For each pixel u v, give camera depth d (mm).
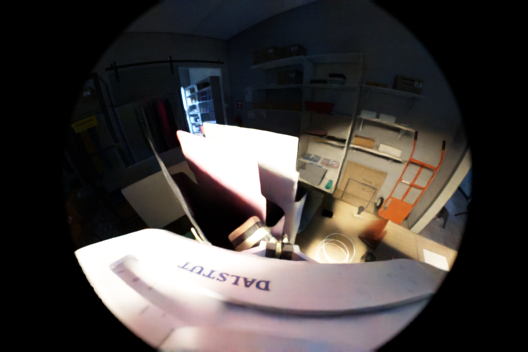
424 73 648
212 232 446
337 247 452
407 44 615
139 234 60
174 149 1385
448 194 705
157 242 59
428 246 342
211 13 1053
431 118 786
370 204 1581
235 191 171
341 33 971
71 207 509
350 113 1411
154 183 907
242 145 226
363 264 58
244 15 1220
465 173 535
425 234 1027
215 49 1937
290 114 2008
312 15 1010
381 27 679
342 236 492
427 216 926
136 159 1690
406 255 351
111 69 887
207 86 2859
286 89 1834
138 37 944
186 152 266
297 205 214
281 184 204
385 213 1347
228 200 210
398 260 55
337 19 891
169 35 1248
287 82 1519
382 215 1380
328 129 1709
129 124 1400
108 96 1017
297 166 2021
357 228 515
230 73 2388
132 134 1487
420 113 854
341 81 1145
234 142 238
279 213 203
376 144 1357
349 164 1682
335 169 1655
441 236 916
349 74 1186
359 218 561
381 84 890
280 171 191
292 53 1261
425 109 799
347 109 1413
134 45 969
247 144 215
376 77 1014
